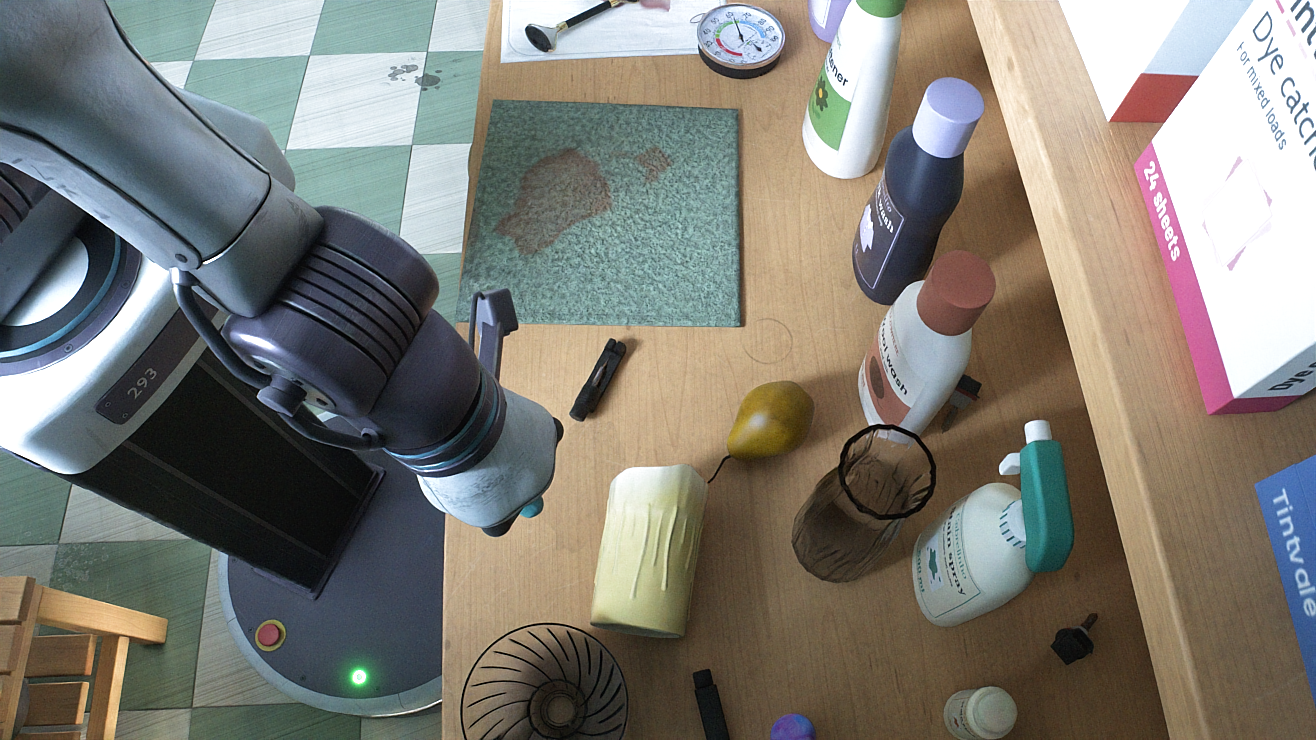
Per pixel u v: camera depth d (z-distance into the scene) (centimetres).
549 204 84.3
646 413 76.2
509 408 40.6
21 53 19.2
